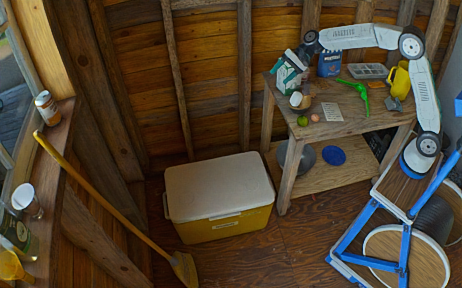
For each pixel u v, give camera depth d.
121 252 1.206
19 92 3.222
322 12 1.608
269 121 1.901
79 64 1.351
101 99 1.549
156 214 2.021
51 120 0.872
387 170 1.153
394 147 1.719
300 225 1.908
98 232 0.989
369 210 1.166
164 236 1.908
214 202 1.623
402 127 1.596
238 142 2.359
